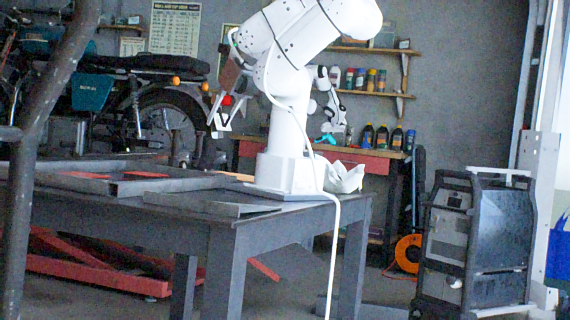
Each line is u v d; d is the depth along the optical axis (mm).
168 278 3886
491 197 3657
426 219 3752
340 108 5301
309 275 4681
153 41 6725
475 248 3555
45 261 3891
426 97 5711
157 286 3612
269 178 1438
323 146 5428
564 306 4020
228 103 3771
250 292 4039
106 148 4156
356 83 5780
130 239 1118
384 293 4400
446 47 5649
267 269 3327
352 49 5681
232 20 6400
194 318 3409
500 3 5492
